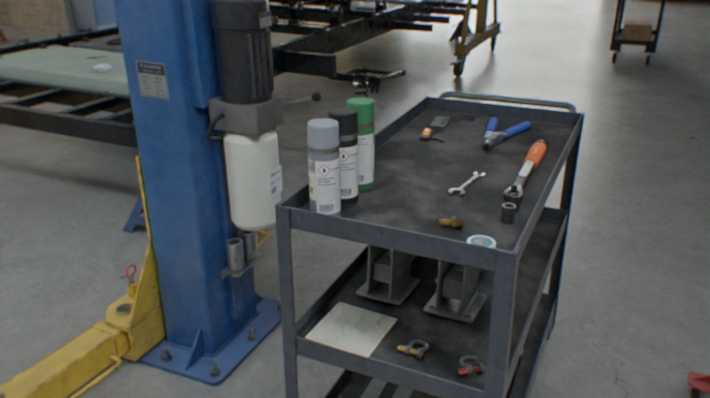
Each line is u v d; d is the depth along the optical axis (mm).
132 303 2284
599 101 5296
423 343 1471
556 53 7078
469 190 1496
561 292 2647
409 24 6261
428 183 1534
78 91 3633
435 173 1594
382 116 4937
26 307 2551
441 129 1920
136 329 2173
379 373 1369
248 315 2409
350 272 1736
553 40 7780
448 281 1556
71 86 3719
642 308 2547
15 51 4279
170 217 2071
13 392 1900
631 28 6469
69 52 4228
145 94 1918
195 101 1904
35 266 2840
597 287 2685
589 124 4730
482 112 2041
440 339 1496
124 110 3286
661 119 4833
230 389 2109
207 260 2109
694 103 5223
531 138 1841
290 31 5447
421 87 5757
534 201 1439
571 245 3019
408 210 1394
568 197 2036
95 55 4160
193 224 2041
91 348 2083
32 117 3260
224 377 2142
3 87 3752
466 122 1984
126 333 2194
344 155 1359
